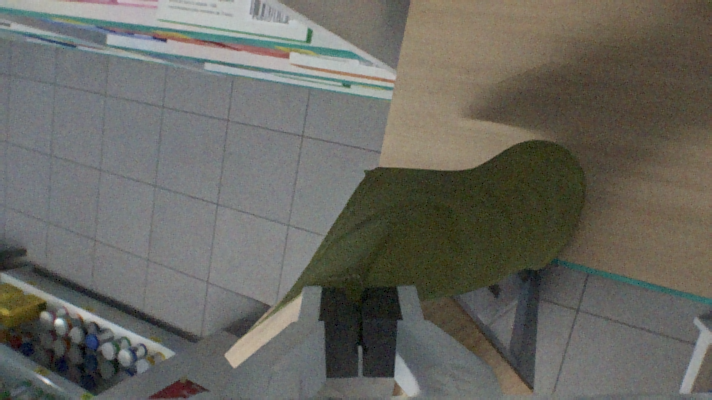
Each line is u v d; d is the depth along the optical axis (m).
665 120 0.440
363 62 0.764
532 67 0.481
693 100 0.430
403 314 0.107
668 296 1.250
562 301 1.358
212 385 1.511
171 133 1.877
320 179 1.630
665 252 0.452
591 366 1.347
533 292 1.160
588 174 0.471
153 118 1.906
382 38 0.554
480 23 0.496
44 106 2.164
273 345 0.096
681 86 0.432
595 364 1.342
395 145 0.549
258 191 1.740
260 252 1.768
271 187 1.715
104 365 1.855
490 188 0.248
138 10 0.701
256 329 0.880
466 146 0.516
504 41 0.489
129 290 2.075
